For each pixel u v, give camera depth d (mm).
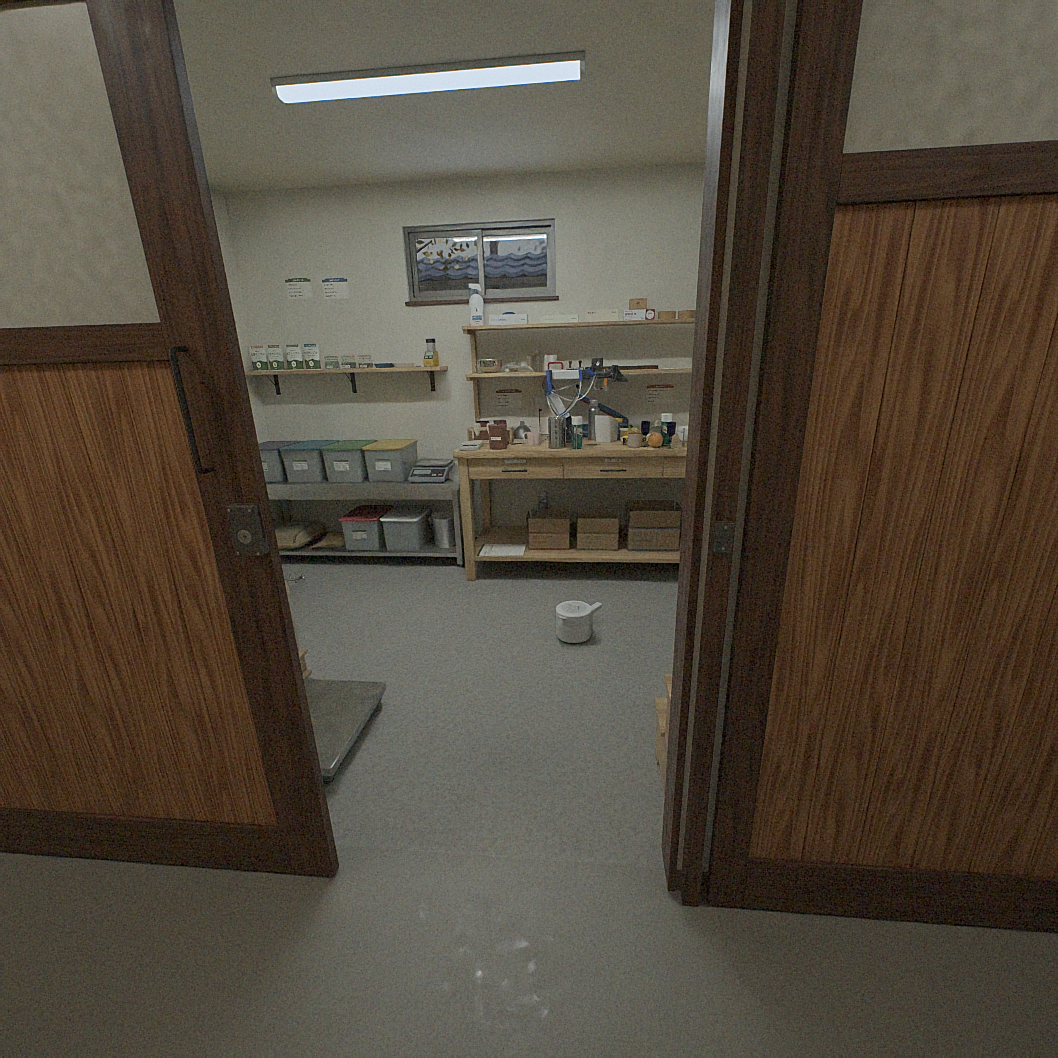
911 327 918
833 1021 1137
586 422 3725
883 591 1072
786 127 854
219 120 2463
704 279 1006
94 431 1133
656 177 3220
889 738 1177
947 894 1286
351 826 1648
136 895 1450
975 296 894
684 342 3498
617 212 3299
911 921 1331
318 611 3088
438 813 1687
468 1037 1127
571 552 3424
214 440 1101
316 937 1332
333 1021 1160
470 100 2339
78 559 1240
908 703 1145
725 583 1089
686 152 3011
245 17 1741
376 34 1850
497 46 1941
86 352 1069
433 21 1788
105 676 1344
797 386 957
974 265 880
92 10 881
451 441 3865
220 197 3459
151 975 1258
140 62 898
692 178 3203
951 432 965
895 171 842
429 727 2084
